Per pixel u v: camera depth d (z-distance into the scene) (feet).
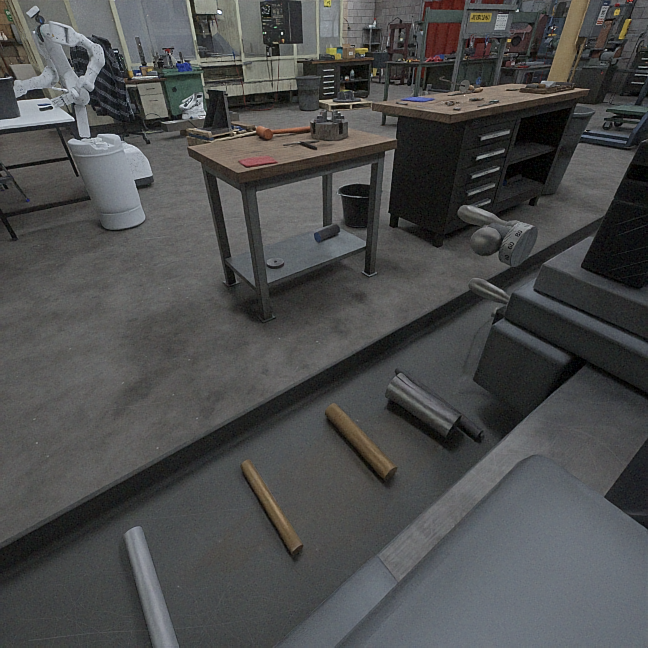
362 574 0.573
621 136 16.080
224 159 5.232
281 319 6.474
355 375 1.608
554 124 9.433
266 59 24.626
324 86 27.225
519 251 1.325
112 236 9.405
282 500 1.179
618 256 1.025
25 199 11.648
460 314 1.943
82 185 12.856
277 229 9.543
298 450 1.321
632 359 0.977
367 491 1.196
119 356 5.794
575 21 13.225
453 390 1.529
